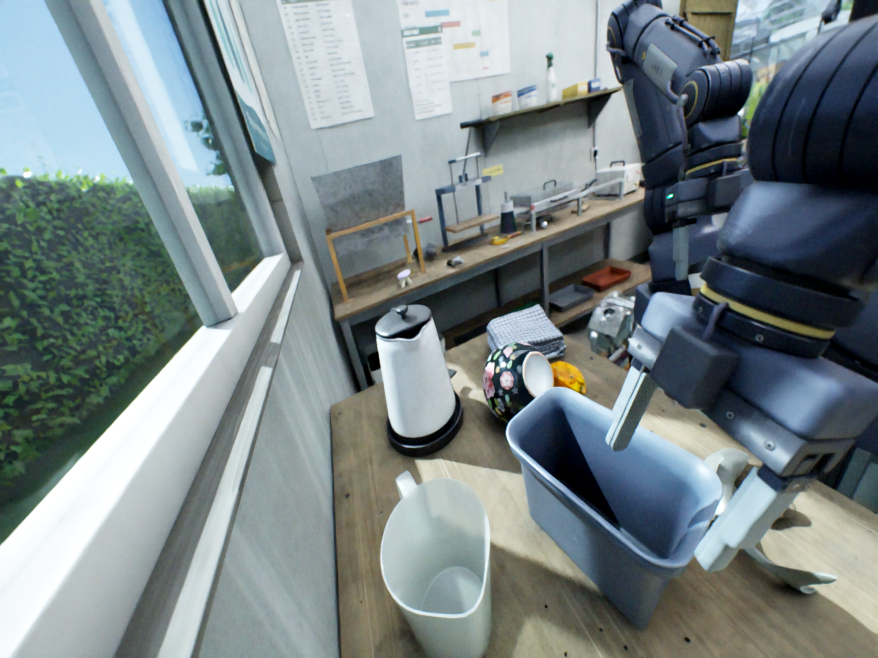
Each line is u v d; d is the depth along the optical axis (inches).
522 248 72.88
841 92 5.27
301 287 36.14
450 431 23.46
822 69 5.58
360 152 77.20
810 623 11.90
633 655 12.25
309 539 15.25
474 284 101.95
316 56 68.01
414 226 67.10
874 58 4.95
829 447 6.10
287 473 14.82
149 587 7.75
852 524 14.10
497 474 20.45
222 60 35.97
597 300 94.52
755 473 6.90
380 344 21.79
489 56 82.86
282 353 19.95
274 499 12.56
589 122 100.77
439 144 84.39
